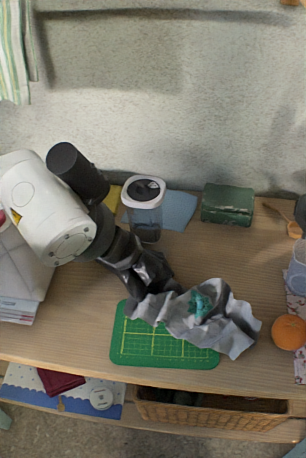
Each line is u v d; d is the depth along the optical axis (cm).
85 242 40.1
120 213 87.8
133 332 66.5
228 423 100.1
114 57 72.2
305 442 94.7
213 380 60.0
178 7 63.1
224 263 76.7
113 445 124.3
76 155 37.0
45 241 35.8
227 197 82.7
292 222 81.6
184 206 88.4
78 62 74.0
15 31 53.5
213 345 61.4
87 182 40.7
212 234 82.3
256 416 91.5
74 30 69.0
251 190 84.1
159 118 80.7
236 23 63.4
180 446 123.3
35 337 66.5
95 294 72.7
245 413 91.5
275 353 62.6
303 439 101.7
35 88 79.6
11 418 130.9
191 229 83.5
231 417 95.1
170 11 63.9
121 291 73.0
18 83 59.7
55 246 36.5
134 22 66.4
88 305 71.0
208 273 75.2
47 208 36.6
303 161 81.9
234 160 85.2
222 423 99.8
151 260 65.0
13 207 37.9
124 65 73.2
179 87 74.8
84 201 44.6
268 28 62.9
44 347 65.1
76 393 115.9
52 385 112.1
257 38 64.7
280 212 83.2
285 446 120.3
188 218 85.4
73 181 39.2
